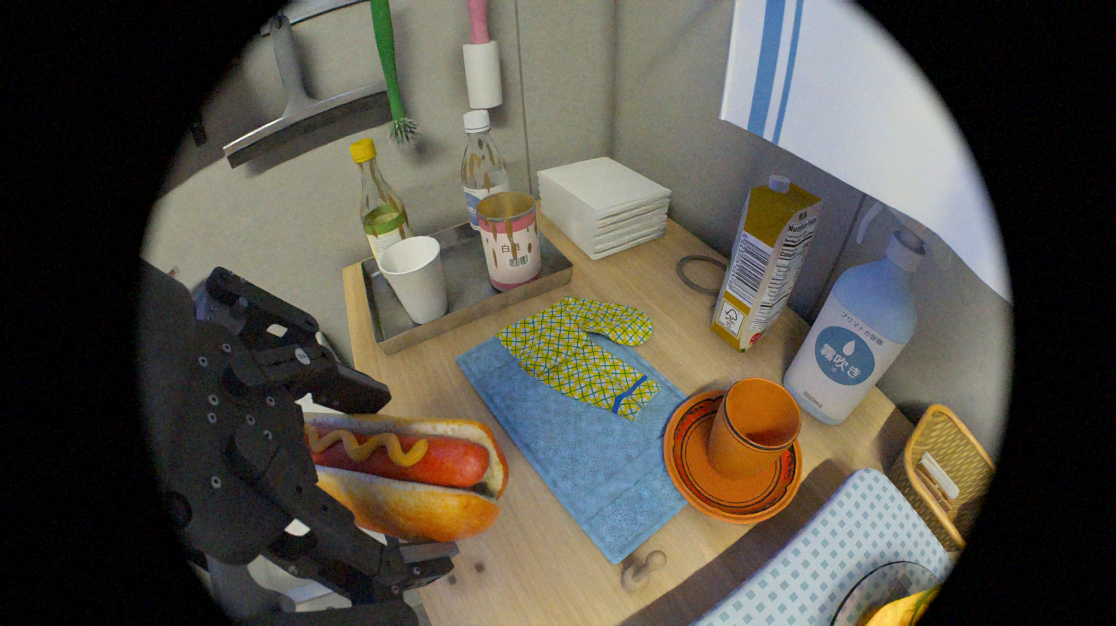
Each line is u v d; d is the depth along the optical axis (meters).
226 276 0.104
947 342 0.287
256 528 0.066
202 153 0.326
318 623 0.062
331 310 0.628
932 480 0.279
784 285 0.356
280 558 0.083
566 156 0.683
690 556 0.281
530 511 0.314
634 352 0.429
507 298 0.476
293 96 0.342
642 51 0.515
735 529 0.294
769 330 0.429
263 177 0.415
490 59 0.439
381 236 0.443
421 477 0.129
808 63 0.123
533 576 0.275
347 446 0.141
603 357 0.420
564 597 0.263
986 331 0.235
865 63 0.098
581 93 0.604
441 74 0.469
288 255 0.517
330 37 0.342
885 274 0.245
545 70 0.543
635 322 0.450
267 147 0.369
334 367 0.150
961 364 0.274
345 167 0.487
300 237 0.512
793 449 0.316
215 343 0.087
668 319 0.470
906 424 0.345
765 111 0.161
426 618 0.877
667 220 0.635
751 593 0.203
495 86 0.475
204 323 0.086
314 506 0.084
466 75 0.460
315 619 0.062
